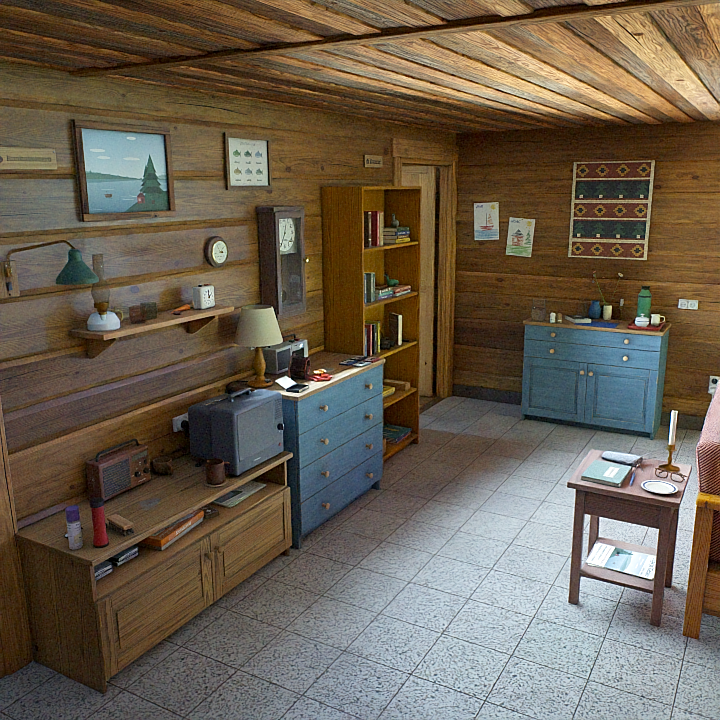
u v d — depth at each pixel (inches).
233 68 106.06
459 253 243.85
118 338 113.09
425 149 214.83
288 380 145.53
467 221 240.46
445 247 241.43
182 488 123.58
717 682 107.32
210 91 132.28
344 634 119.54
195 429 132.05
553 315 216.12
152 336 128.73
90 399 118.25
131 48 91.99
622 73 113.46
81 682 107.89
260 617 124.46
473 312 245.80
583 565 128.18
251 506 132.39
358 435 163.15
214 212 139.28
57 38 85.62
